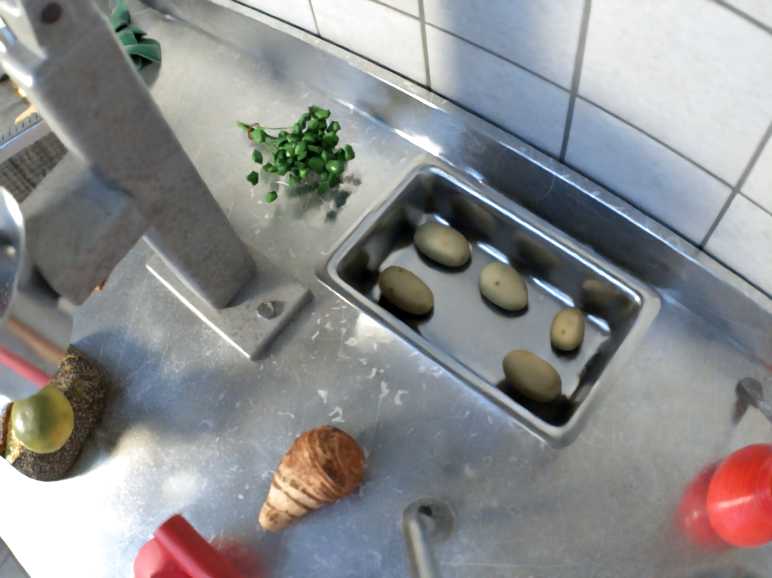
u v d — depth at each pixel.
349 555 0.501
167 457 0.555
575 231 0.595
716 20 0.315
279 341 0.593
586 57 0.427
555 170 0.545
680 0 0.324
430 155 0.585
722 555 0.452
